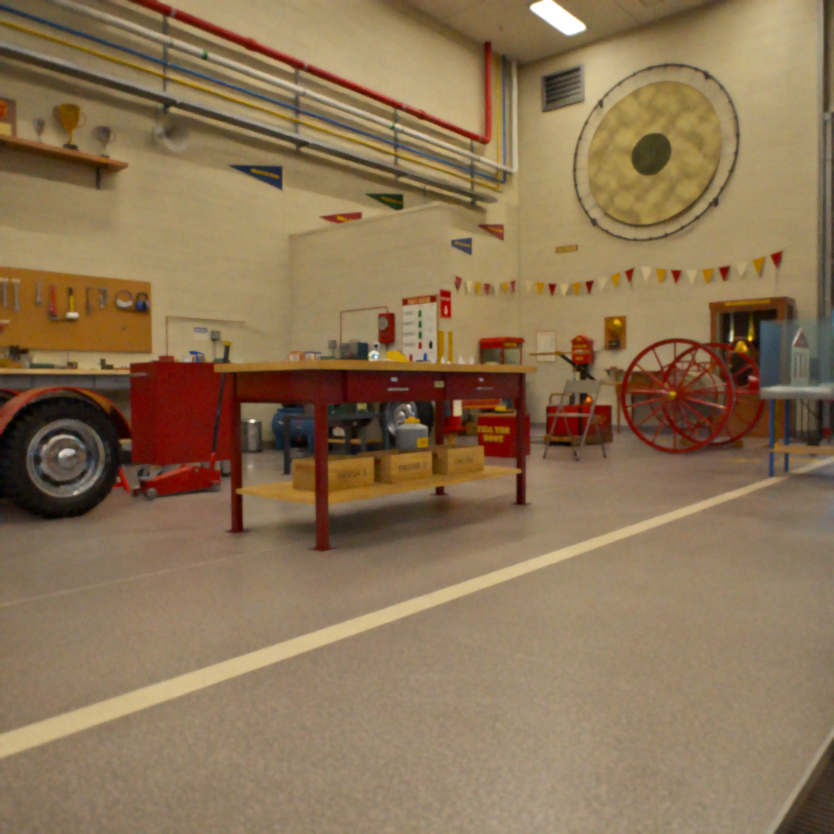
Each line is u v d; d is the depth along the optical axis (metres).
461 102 11.762
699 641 2.106
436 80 11.282
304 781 1.372
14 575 2.916
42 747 1.503
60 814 1.262
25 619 2.353
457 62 11.666
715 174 10.803
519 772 1.399
